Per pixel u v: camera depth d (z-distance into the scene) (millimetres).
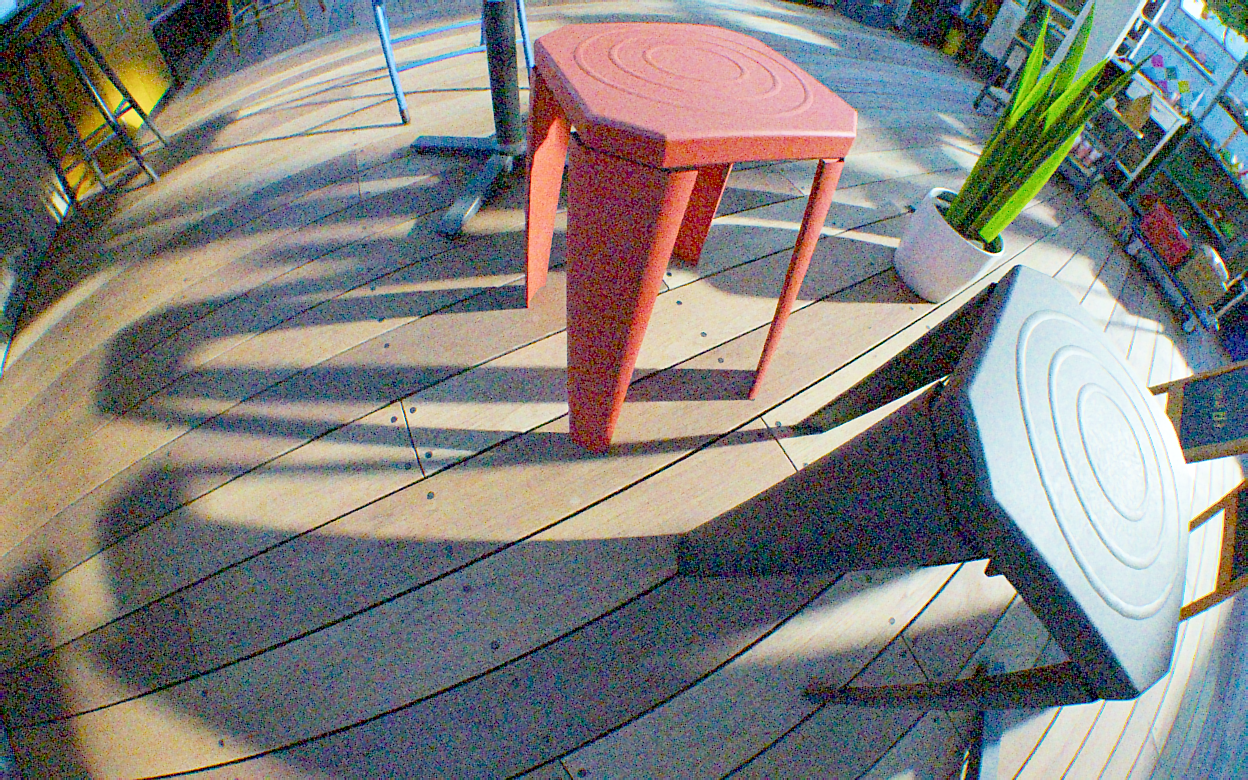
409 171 861
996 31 2240
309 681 383
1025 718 444
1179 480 174
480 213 809
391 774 349
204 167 837
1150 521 154
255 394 559
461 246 760
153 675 299
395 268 716
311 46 1325
